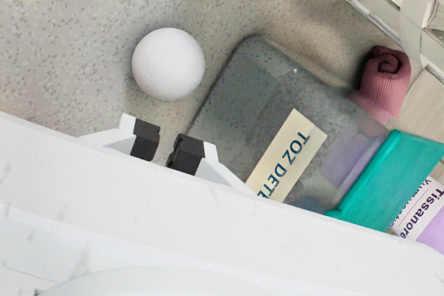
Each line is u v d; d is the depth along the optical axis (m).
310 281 0.106
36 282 0.062
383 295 0.117
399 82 0.454
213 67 0.316
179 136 0.160
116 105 0.268
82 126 0.256
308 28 0.372
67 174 0.090
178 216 0.101
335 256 0.122
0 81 0.192
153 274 0.063
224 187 0.125
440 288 0.136
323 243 0.125
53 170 0.088
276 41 0.351
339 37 0.416
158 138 0.149
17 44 0.189
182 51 0.238
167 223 0.096
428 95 0.626
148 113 0.295
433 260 0.151
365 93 0.473
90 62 0.233
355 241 0.136
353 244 0.134
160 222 0.095
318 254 0.119
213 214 0.109
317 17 0.371
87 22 0.216
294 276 0.104
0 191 0.073
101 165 0.100
